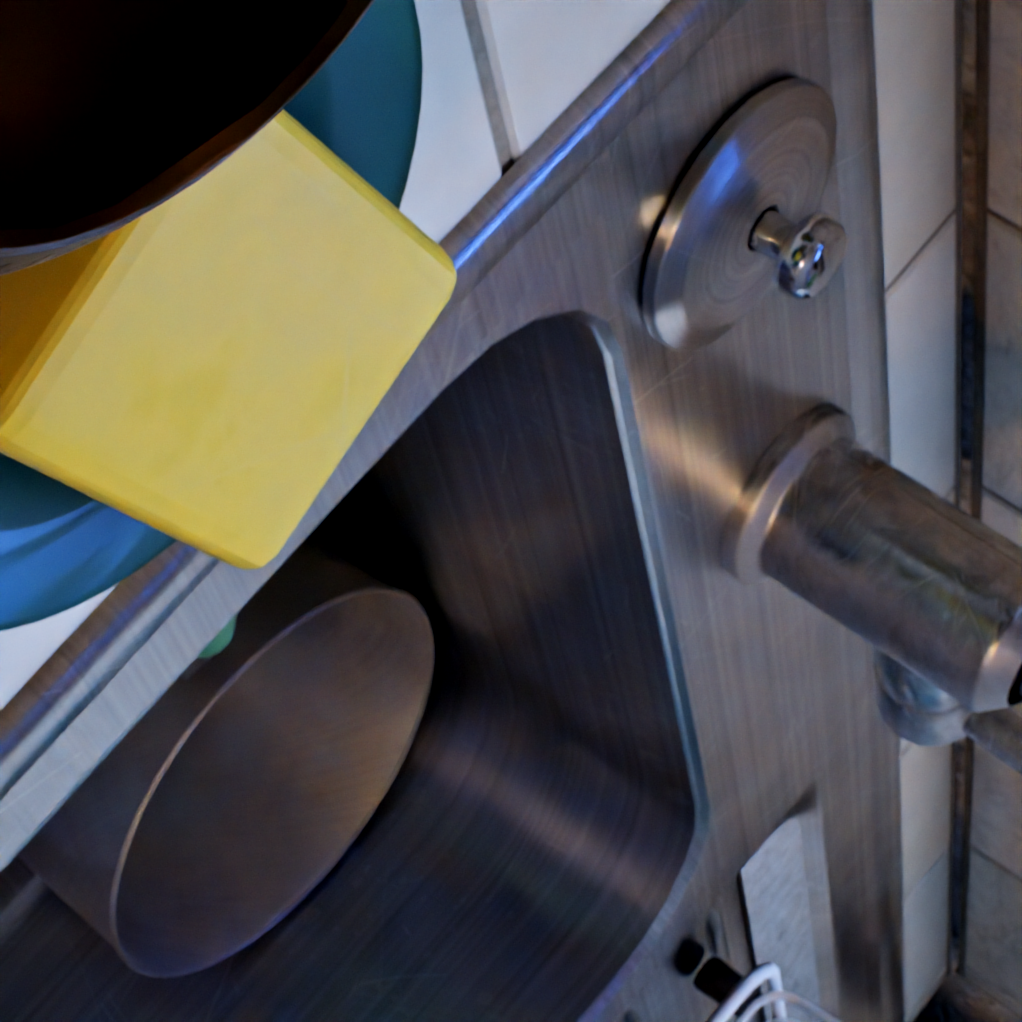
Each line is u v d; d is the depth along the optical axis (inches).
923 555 27.25
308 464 16.98
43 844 31.09
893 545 27.37
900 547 27.34
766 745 33.26
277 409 16.31
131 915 33.40
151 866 34.43
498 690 33.98
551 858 34.50
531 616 30.89
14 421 14.23
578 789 34.19
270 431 16.39
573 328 23.65
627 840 34.03
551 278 21.93
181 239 14.52
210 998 34.25
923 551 27.27
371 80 17.26
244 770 35.35
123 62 12.11
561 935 34.21
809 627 32.11
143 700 20.31
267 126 14.63
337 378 16.68
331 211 15.58
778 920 38.83
